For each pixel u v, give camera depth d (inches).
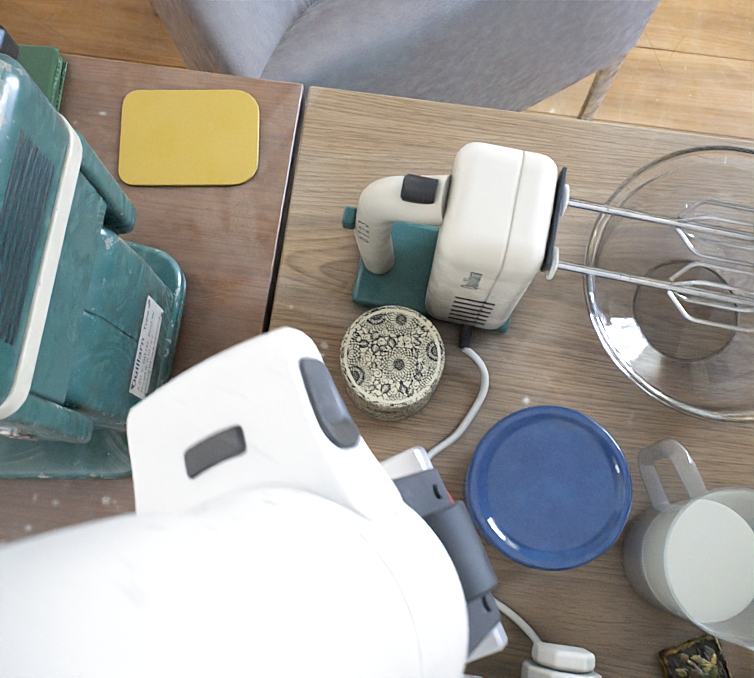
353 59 40.52
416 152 29.49
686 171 29.43
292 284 28.43
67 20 72.05
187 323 28.11
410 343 24.80
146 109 29.61
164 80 29.98
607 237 28.88
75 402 20.29
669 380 27.84
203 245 28.69
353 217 24.51
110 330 21.59
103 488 26.93
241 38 40.37
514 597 26.33
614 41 54.66
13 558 5.69
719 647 25.39
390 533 9.11
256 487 9.37
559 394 27.71
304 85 40.27
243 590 6.29
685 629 26.18
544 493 23.37
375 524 9.05
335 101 29.87
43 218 16.17
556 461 23.56
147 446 10.40
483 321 26.52
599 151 29.56
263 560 6.86
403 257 28.13
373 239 24.61
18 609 4.99
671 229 28.97
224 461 9.84
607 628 26.16
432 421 27.48
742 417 27.60
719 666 25.28
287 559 7.39
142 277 23.31
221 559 6.50
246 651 5.81
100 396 21.45
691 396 27.74
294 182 29.23
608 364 27.94
